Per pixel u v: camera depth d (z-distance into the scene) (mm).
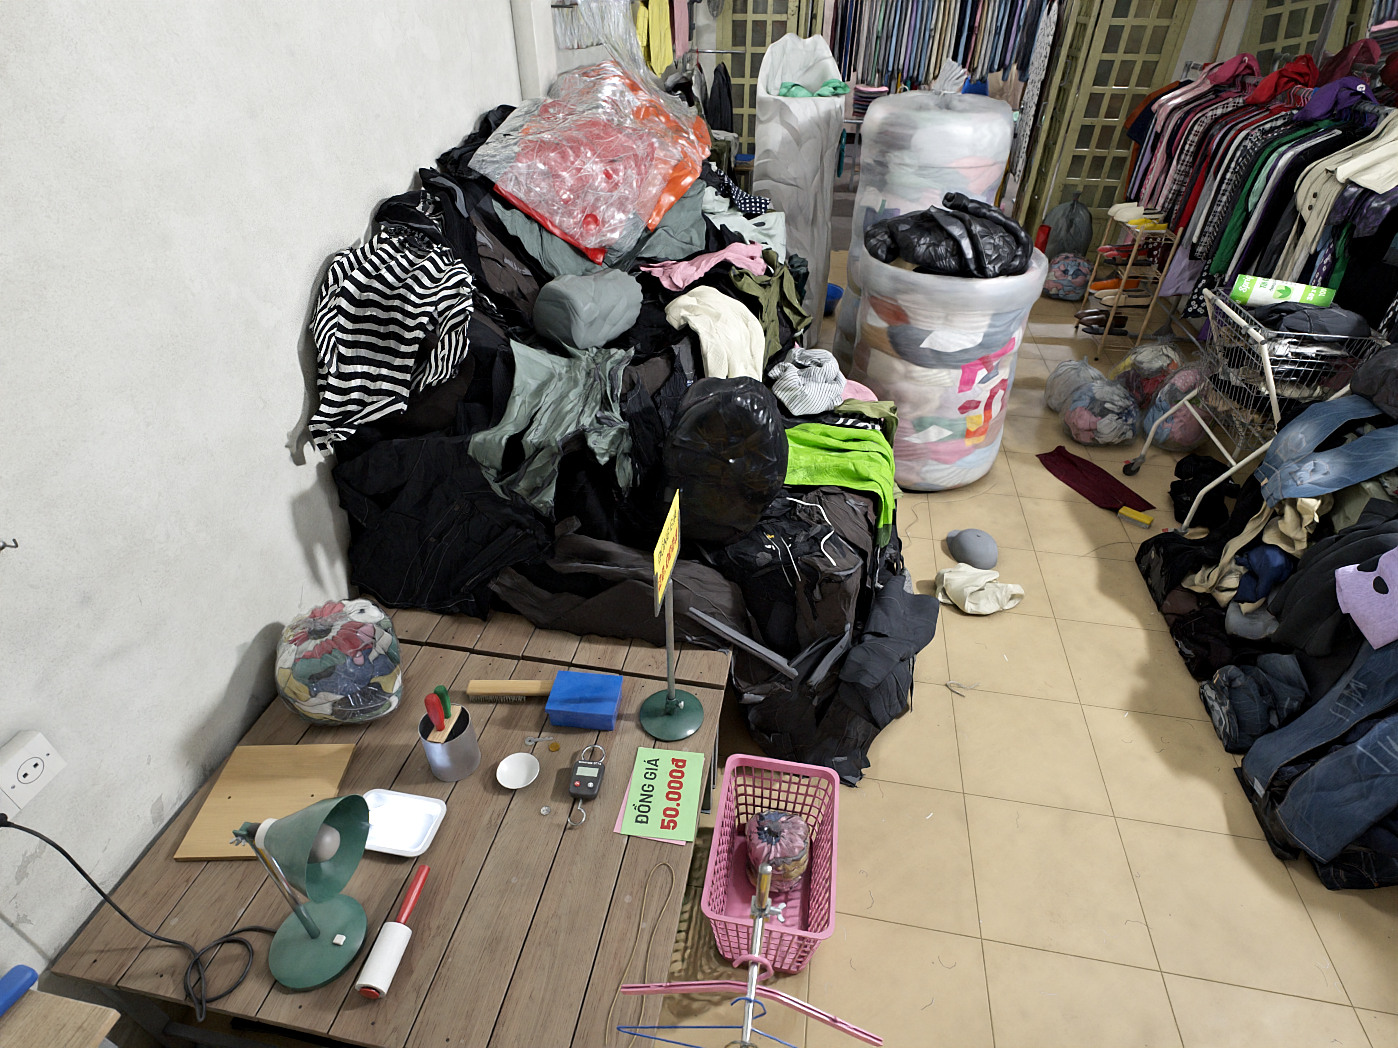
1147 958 1714
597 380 1755
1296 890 1845
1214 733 2233
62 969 1267
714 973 1683
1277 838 1916
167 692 1469
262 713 1744
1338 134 3100
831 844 1667
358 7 1798
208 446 1500
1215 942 1743
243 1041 1449
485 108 2479
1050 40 5332
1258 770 2021
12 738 1180
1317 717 1981
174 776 1509
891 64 6884
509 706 1734
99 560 1295
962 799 2047
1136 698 2341
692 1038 1579
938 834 1962
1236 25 4811
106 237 1242
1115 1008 1630
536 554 1887
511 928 1326
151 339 1346
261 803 1511
